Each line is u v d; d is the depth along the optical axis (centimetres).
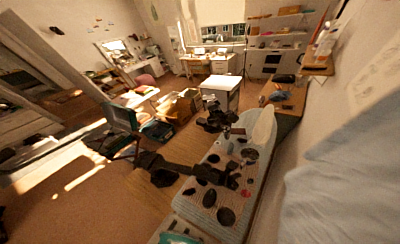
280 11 206.4
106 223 129.2
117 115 164.8
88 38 272.4
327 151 35.0
